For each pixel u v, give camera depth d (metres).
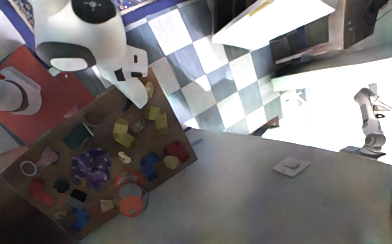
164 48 1.209
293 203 0.401
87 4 0.190
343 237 0.285
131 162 0.732
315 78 1.247
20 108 0.526
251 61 1.497
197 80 1.418
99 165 0.626
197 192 0.651
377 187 0.312
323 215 0.338
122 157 0.693
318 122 2.010
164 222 0.607
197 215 0.548
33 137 0.682
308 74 1.278
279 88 1.645
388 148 1.402
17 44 0.850
